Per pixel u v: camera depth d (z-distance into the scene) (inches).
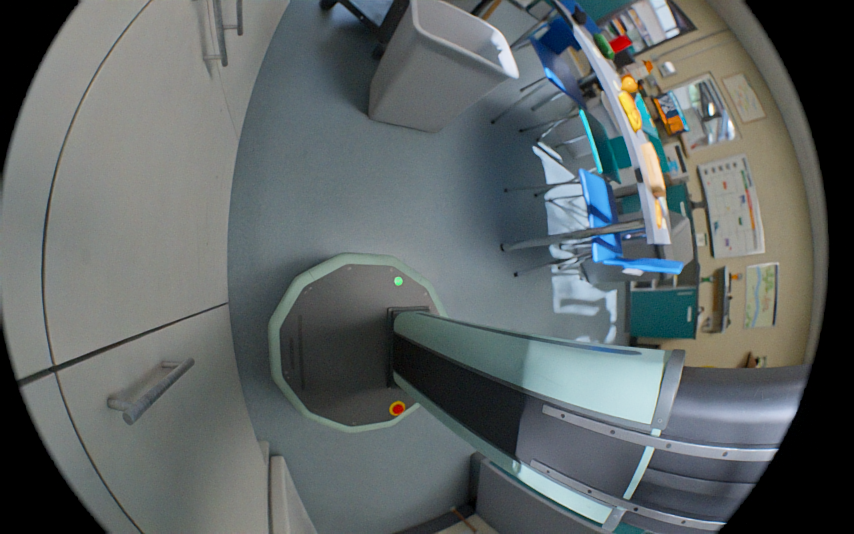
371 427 22.54
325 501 25.55
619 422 5.23
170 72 6.04
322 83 33.63
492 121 49.60
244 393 24.50
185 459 5.82
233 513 6.97
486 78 26.14
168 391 6.97
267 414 25.33
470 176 44.82
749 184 29.53
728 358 35.84
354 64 36.54
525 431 8.94
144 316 6.49
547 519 18.78
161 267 8.53
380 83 30.79
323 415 20.54
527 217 51.27
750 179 28.59
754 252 29.83
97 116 2.50
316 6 33.69
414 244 38.03
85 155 2.48
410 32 20.81
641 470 3.62
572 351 8.84
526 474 8.03
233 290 25.98
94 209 3.41
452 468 36.61
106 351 3.47
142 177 6.30
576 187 65.65
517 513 24.14
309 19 32.94
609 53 26.67
